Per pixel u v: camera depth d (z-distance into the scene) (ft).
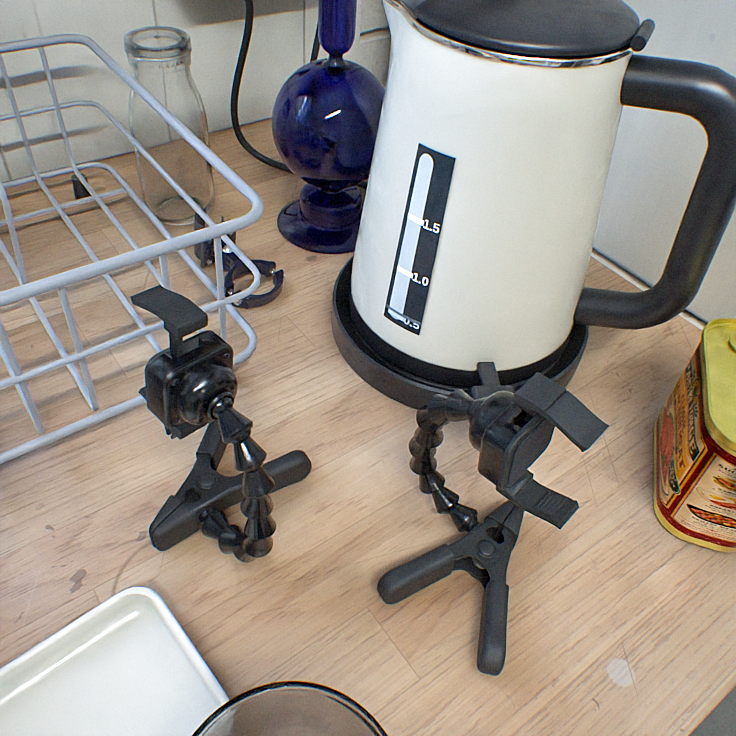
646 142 1.687
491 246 1.194
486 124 1.072
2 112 1.816
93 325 1.543
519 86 1.031
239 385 1.443
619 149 1.756
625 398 1.494
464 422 1.412
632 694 1.043
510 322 1.298
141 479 1.258
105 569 1.128
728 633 1.124
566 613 1.129
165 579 1.123
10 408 1.356
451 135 1.105
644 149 1.698
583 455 1.371
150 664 1.013
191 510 1.146
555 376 1.420
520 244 1.194
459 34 1.022
